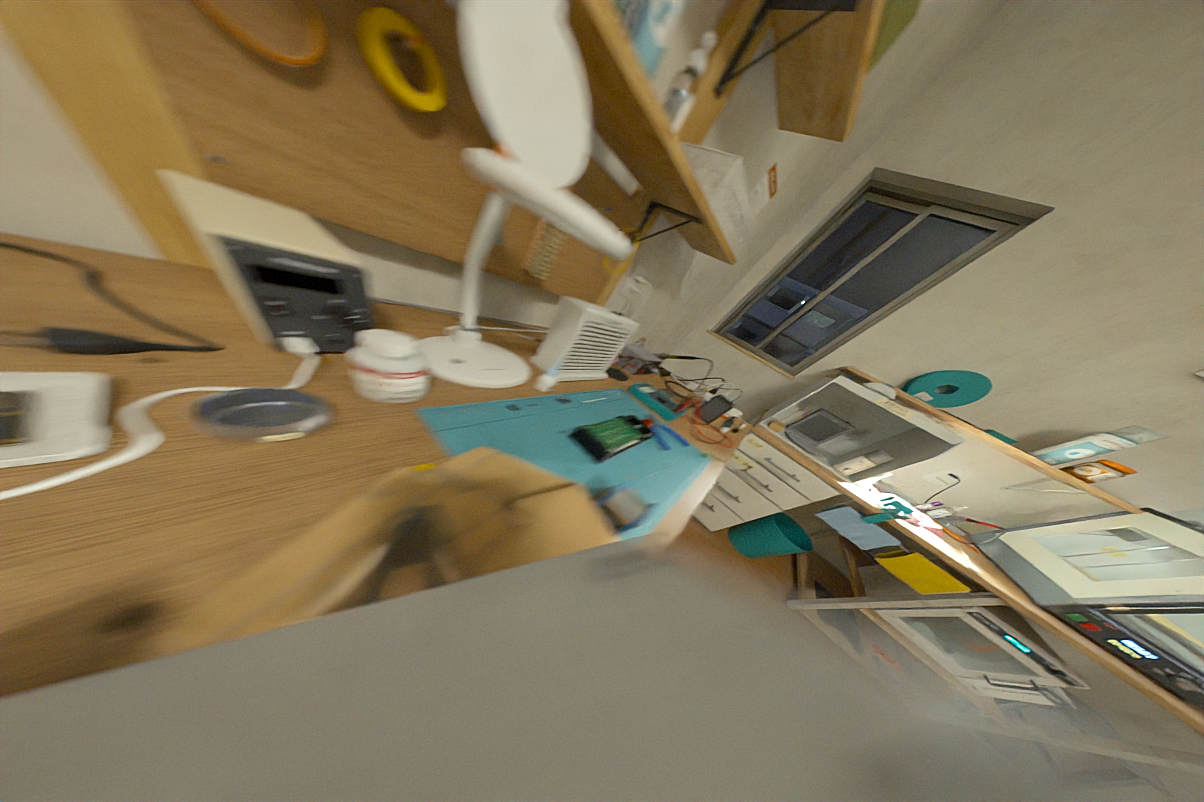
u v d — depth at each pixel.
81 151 0.224
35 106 0.202
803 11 0.370
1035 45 0.685
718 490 1.089
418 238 0.375
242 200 0.229
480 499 0.181
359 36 0.229
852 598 0.931
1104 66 0.644
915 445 0.826
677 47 0.388
